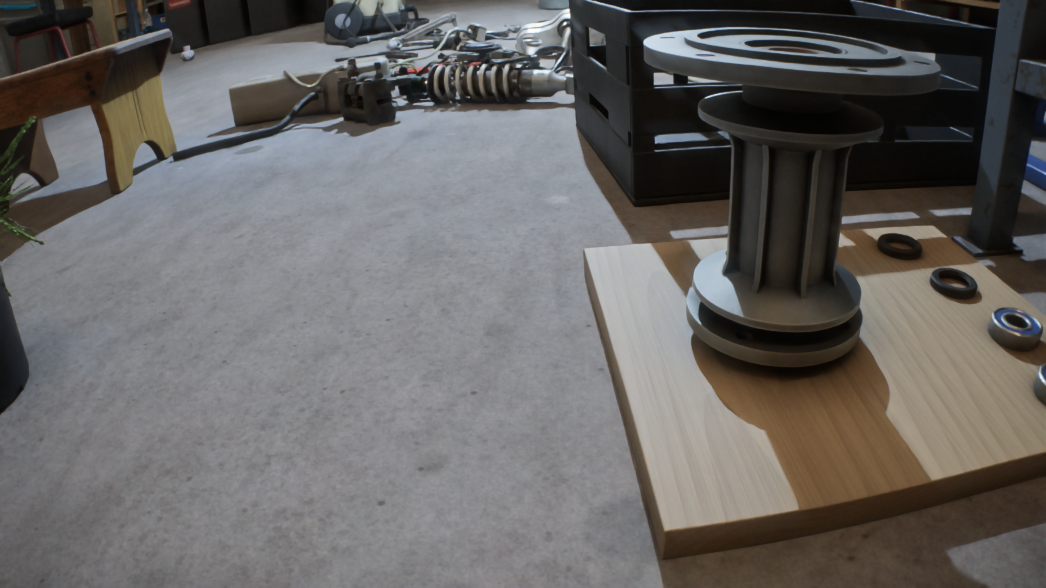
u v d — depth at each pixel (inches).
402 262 20.29
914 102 21.49
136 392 14.93
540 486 11.56
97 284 21.21
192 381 15.25
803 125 10.32
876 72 8.74
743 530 9.60
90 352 16.87
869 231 18.20
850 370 12.44
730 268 13.09
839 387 12.02
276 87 41.31
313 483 11.95
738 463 10.58
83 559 10.01
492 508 11.17
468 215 23.29
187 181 31.78
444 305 17.68
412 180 27.40
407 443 12.86
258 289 19.51
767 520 9.52
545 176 26.41
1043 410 10.38
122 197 31.12
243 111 42.09
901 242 17.37
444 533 10.72
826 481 9.91
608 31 22.70
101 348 17.03
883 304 14.53
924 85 8.91
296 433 13.31
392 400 14.14
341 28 90.77
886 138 22.18
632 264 17.35
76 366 16.21
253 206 26.64
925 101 21.49
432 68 39.54
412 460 12.40
